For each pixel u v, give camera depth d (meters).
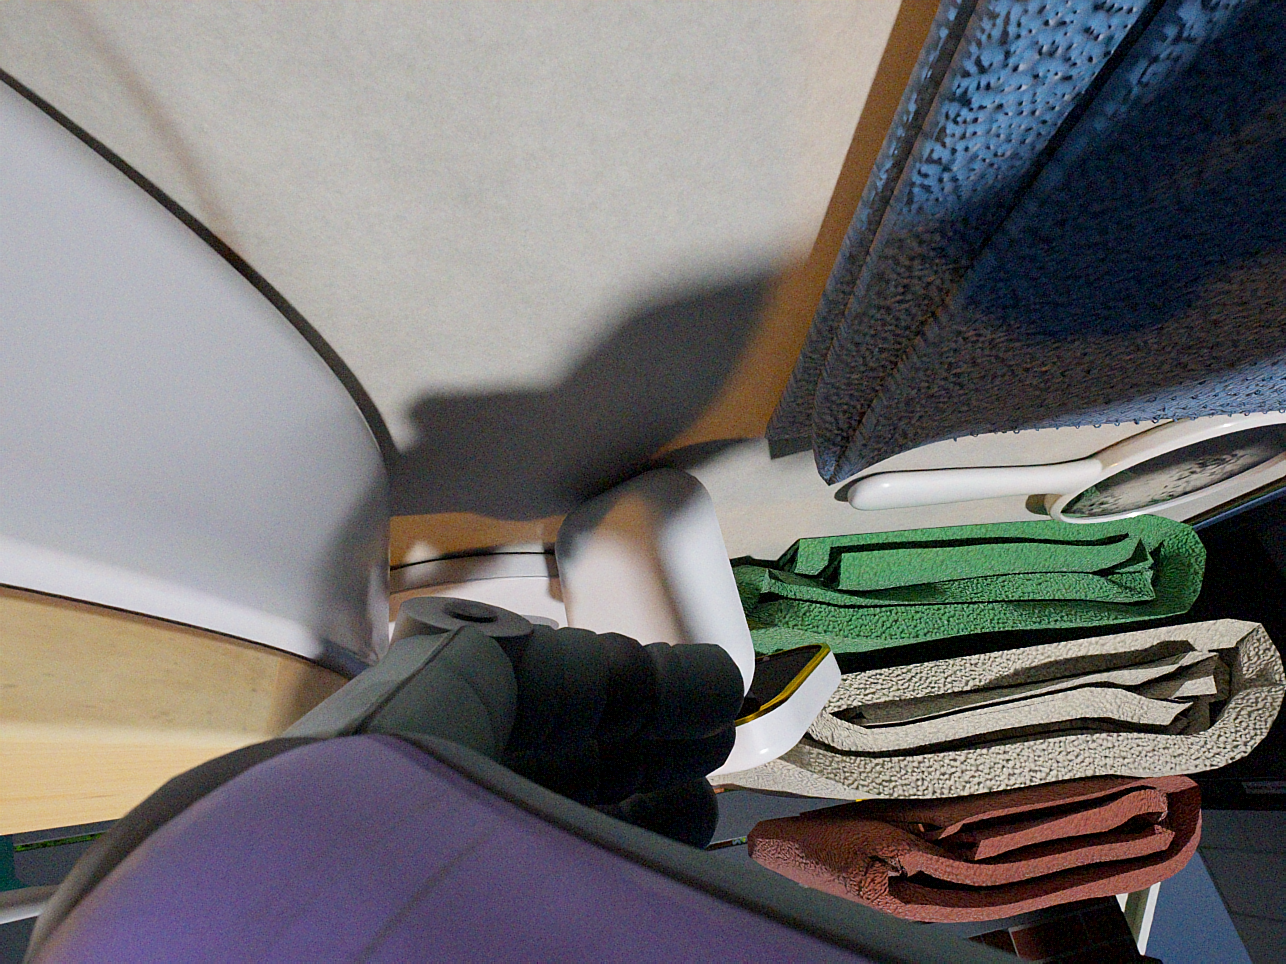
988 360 0.151
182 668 0.079
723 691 0.074
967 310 0.131
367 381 0.157
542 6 0.088
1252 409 0.217
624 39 0.094
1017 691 0.303
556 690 0.060
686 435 0.206
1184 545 0.377
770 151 0.115
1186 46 0.085
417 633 0.054
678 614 0.186
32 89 0.088
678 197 0.121
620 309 0.147
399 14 0.087
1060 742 0.301
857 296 0.133
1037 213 0.108
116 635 0.071
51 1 0.080
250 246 0.116
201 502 0.083
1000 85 0.092
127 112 0.093
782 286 0.148
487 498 0.226
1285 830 1.925
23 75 0.086
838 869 0.297
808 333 0.154
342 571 0.116
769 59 0.100
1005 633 0.354
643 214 0.123
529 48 0.093
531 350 0.155
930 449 0.246
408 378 0.158
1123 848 0.310
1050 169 0.104
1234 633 0.343
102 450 0.072
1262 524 1.778
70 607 0.067
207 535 0.083
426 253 0.124
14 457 0.063
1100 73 0.093
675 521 0.197
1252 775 1.696
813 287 0.150
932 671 0.312
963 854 0.296
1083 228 0.114
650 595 0.191
